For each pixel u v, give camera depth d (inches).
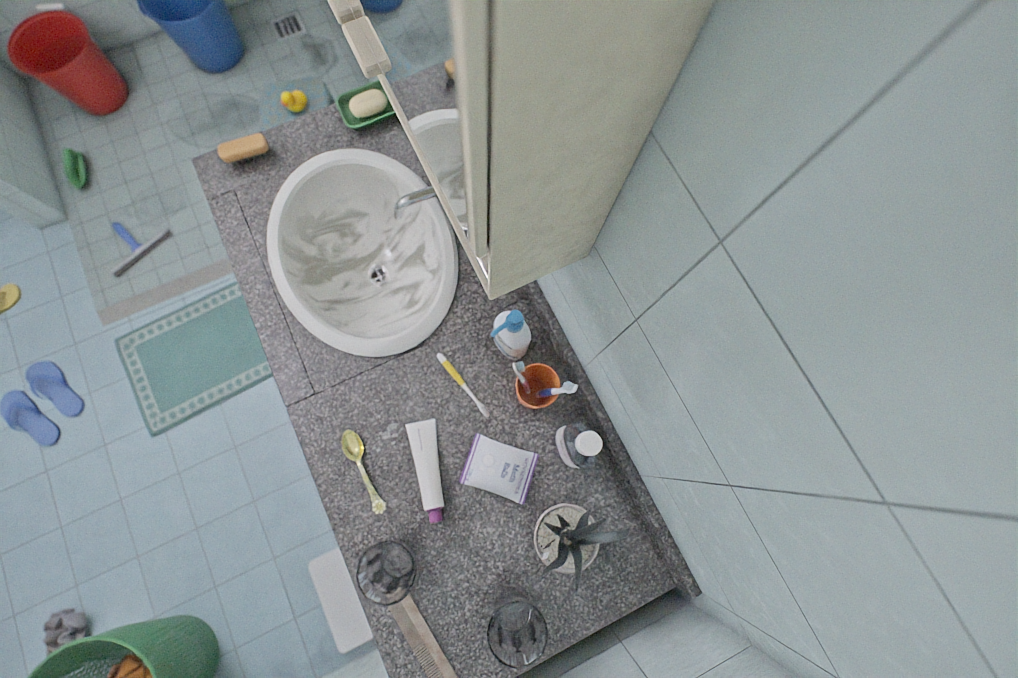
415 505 33.00
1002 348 7.98
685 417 20.79
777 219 11.26
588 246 21.70
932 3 6.88
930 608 12.10
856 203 9.27
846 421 12.00
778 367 13.55
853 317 10.47
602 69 10.54
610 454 33.12
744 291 13.50
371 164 38.75
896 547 12.28
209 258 70.99
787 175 10.47
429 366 35.29
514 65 9.21
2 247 71.33
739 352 14.99
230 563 61.86
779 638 21.66
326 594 60.38
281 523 63.12
